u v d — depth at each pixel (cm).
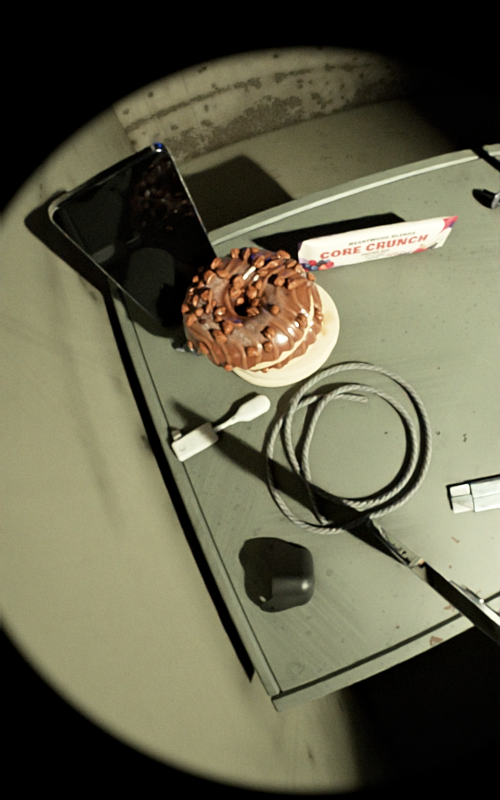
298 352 25.8
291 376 28.4
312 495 28.0
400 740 88.5
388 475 29.1
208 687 22.4
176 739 16.1
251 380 29.2
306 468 28.3
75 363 24.3
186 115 97.9
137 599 20.0
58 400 20.6
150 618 20.3
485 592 27.7
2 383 16.0
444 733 88.6
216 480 29.1
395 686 91.2
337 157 115.9
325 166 115.2
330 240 27.7
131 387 33.1
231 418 29.1
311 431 29.2
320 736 38.6
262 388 30.2
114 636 16.4
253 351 21.8
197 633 24.9
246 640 27.2
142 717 14.9
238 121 108.7
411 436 29.2
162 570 24.4
